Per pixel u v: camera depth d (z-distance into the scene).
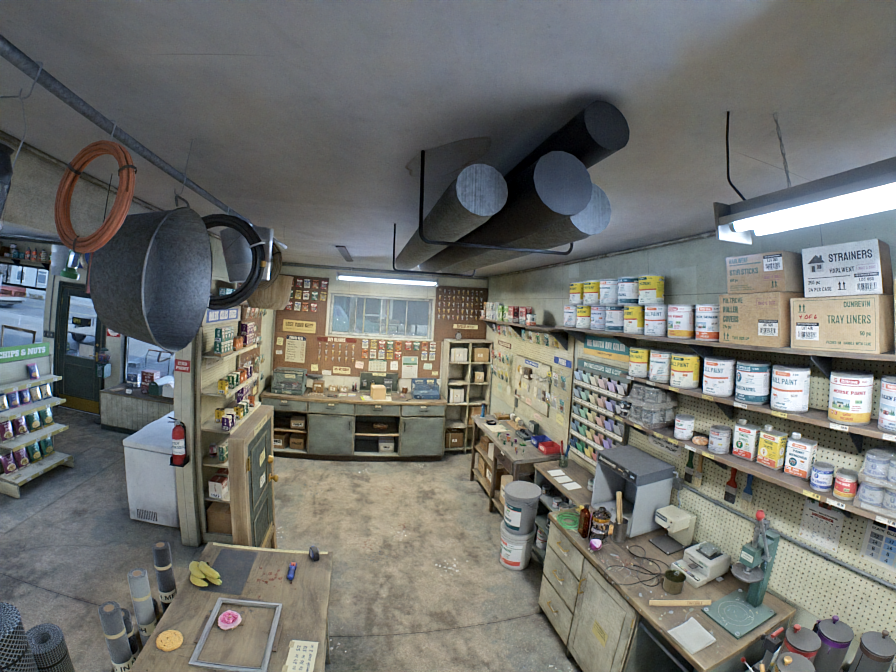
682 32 0.481
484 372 5.507
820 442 1.031
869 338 0.799
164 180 1.392
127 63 0.585
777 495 1.152
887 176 0.370
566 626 1.571
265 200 1.717
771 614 0.868
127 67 0.598
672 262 2.129
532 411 3.824
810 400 1.123
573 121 0.731
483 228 1.038
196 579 1.152
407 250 1.629
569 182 0.722
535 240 1.081
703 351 1.704
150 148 1.039
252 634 0.964
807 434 1.099
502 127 0.901
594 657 1.268
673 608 1.078
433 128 0.930
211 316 2.801
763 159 0.869
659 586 1.239
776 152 0.811
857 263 0.874
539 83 0.693
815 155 0.775
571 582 1.656
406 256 1.727
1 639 0.465
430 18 0.530
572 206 0.715
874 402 0.854
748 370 1.340
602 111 0.696
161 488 2.387
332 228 2.388
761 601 0.945
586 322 2.749
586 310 2.764
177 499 2.413
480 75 0.684
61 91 0.437
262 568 1.379
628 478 1.824
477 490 3.887
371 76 0.702
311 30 0.556
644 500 1.733
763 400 1.272
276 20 0.525
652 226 1.824
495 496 3.453
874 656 0.407
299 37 0.573
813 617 0.771
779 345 1.150
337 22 0.539
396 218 2.009
